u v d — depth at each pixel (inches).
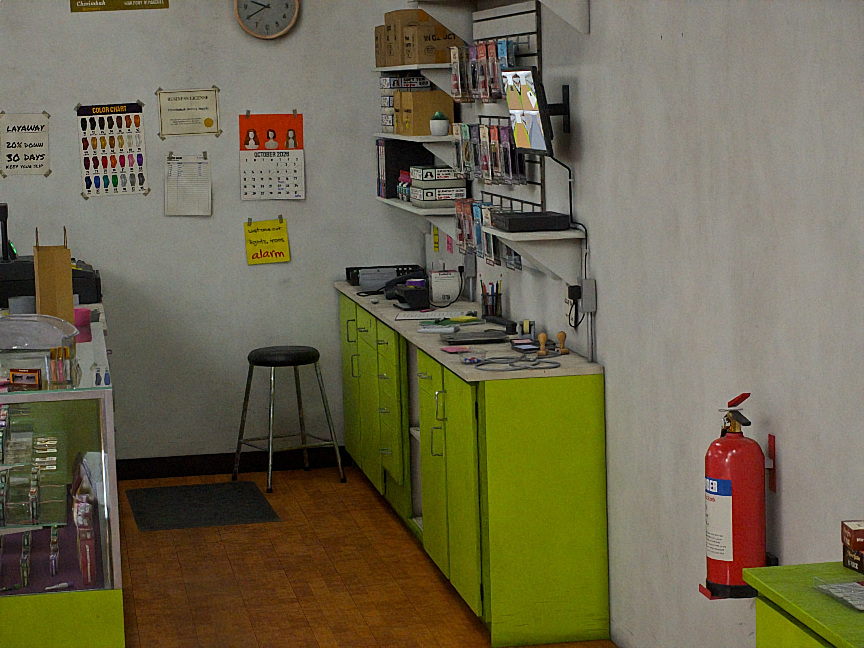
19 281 349.76
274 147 384.27
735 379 210.26
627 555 255.98
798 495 193.44
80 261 371.39
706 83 214.75
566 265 271.47
